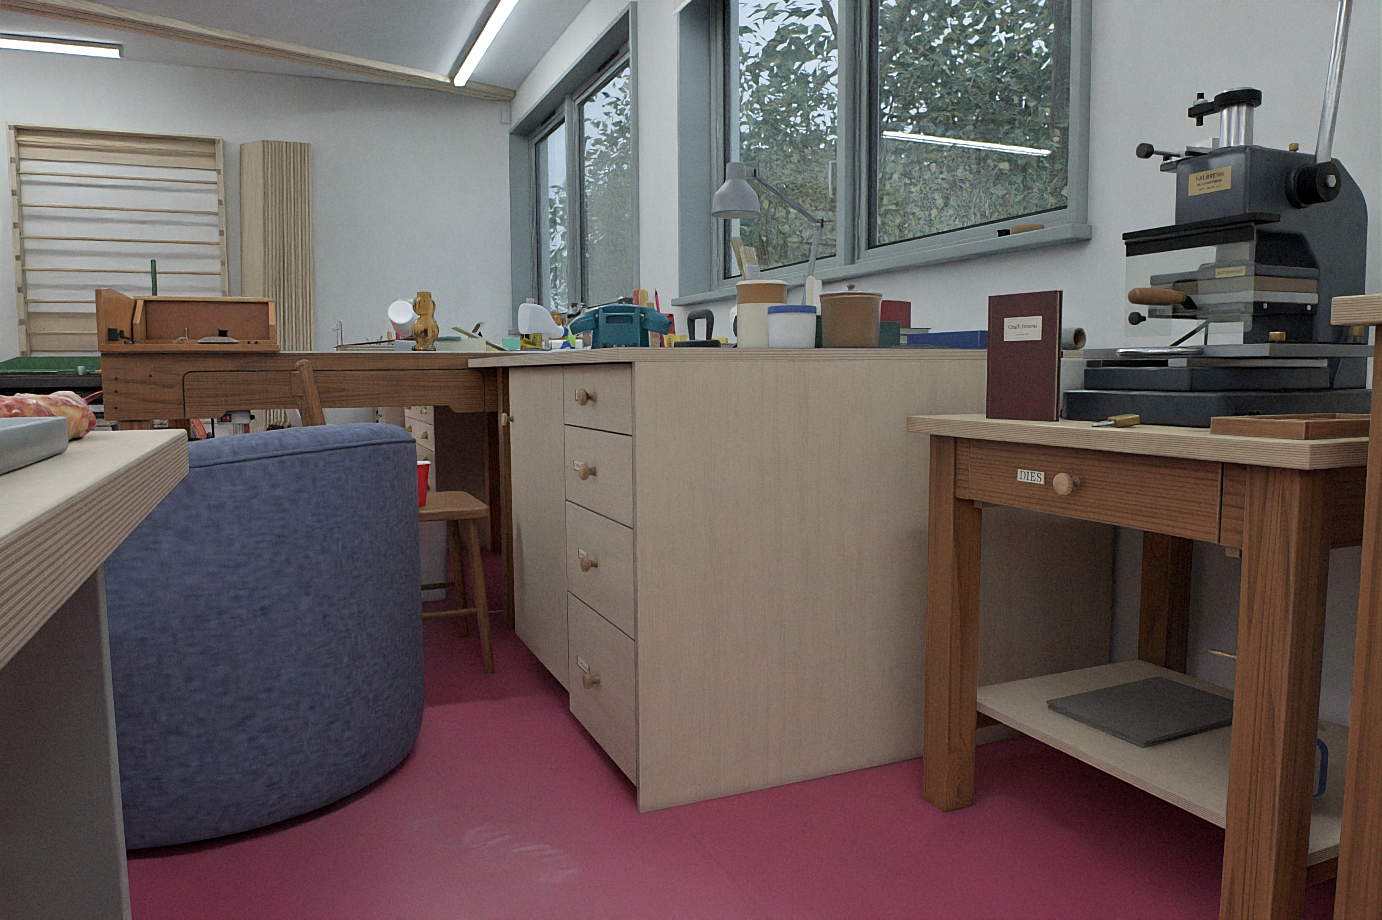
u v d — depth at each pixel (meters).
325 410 7.067
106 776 0.645
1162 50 1.984
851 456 1.842
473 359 2.866
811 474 1.810
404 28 5.474
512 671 2.560
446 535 4.314
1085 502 1.389
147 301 3.132
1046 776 1.870
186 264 6.617
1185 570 1.914
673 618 1.722
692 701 1.752
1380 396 0.996
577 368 1.971
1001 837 1.626
